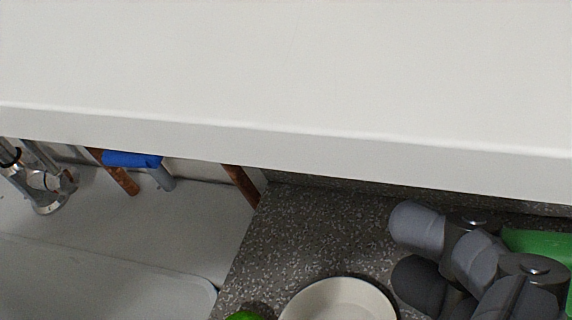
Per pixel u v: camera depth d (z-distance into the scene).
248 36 0.177
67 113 0.187
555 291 0.122
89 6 0.210
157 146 0.184
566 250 0.483
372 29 0.163
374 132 0.146
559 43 0.142
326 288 0.610
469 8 0.156
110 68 0.189
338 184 0.674
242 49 0.175
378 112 0.148
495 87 0.142
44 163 0.780
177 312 0.833
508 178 0.140
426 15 0.160
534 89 0.138
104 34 0.199
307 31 0.170
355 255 0.638
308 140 0.155
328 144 0.154
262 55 0.171
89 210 0.844
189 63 0.179
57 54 0.202
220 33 0.181
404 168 0.151
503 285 0.121
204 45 0.181
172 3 0.196
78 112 0.185
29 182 0.820
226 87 0.169
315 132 0.152
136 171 0.866
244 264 0.674
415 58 0.153
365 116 0.149
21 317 1.167
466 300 0.153
